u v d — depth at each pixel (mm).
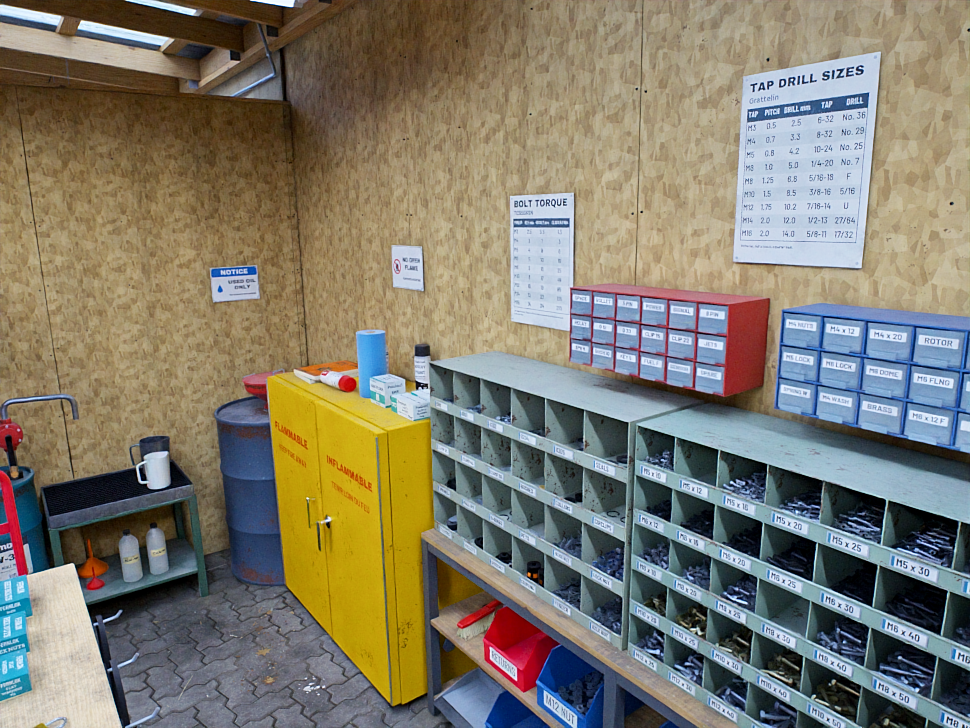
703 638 1500
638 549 1630
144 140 3225
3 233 2949
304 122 3498
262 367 3765
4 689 1273
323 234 3500
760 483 1410
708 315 1504
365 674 2662
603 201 1923
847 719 1228
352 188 3164
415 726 2448
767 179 1508
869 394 1288
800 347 1340
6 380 3046
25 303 3042
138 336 3354
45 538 3245
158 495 3113
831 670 1374
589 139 1932
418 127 2638
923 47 1230
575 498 1868
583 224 2000
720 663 1448
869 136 1321
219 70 4212
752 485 1391
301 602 3184
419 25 2534
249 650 2901
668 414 1616
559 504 1808
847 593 1248
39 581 1719
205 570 3302
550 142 2061
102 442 3332
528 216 2178
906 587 1247
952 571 1049
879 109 1308
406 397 2466
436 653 2451
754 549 1379
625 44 1780
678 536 1492
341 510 2613
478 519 2308
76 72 4668
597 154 1916
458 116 2419
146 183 3262
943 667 1111
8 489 1939
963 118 1196
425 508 2431
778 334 1550
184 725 2460
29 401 2915
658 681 1581
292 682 2698
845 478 1206
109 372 3301
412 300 2866
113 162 3162
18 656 1344
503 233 2308
